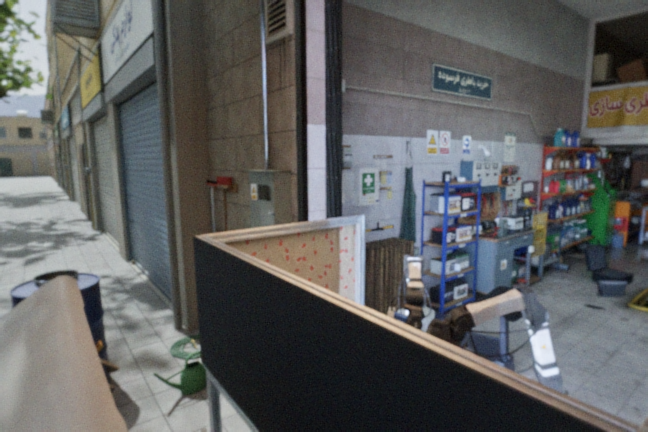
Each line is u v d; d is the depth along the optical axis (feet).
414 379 2.215
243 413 4.474
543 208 20.791
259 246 5.939
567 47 20.815
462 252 15.490
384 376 2.419
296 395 3.362
